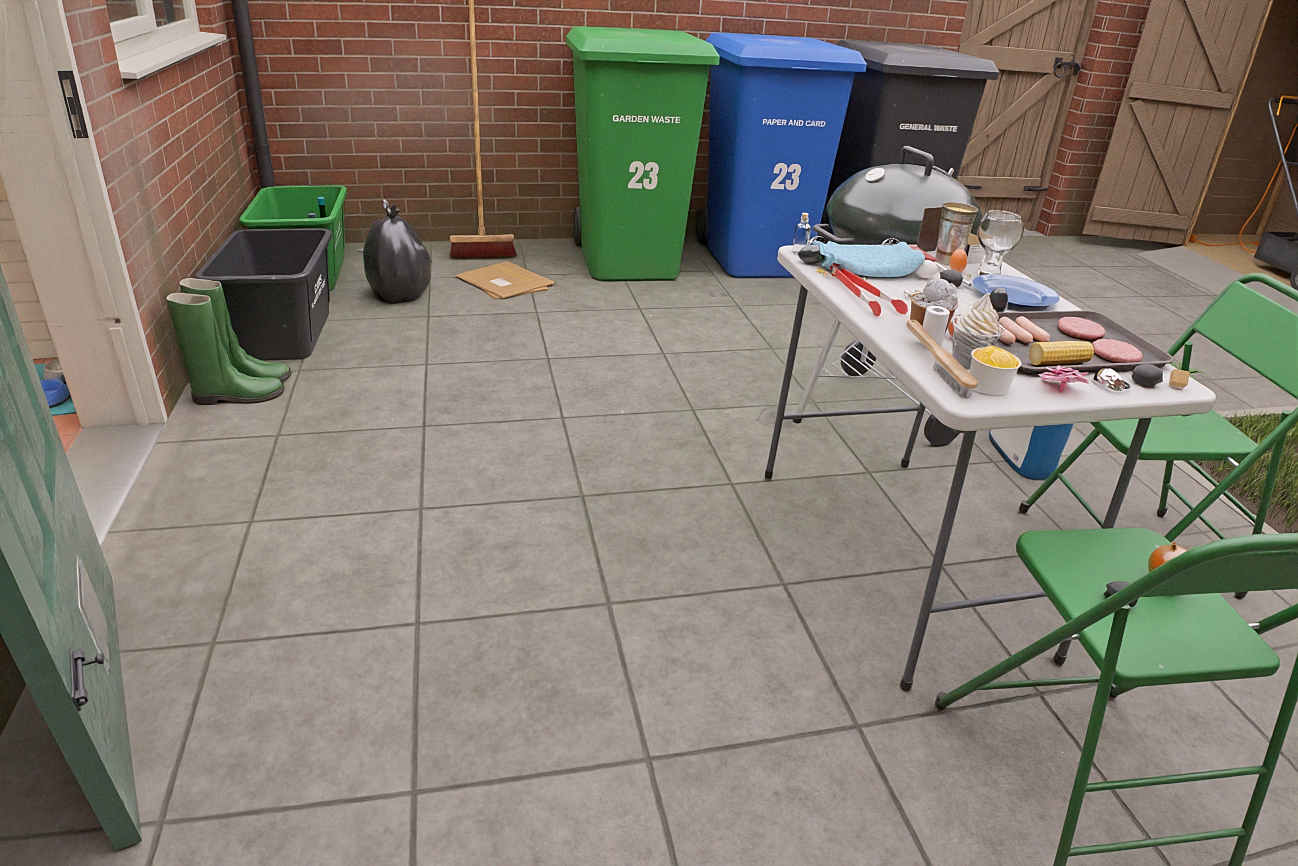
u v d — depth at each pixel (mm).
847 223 2390
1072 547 1511
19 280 2707
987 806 1528
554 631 1870
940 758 1621
